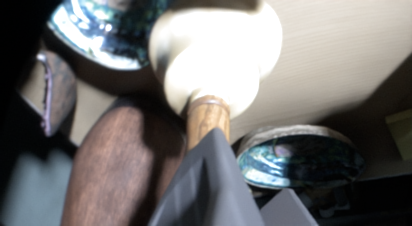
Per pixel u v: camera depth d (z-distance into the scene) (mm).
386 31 177
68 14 108
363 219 1594
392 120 261
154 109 232
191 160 55
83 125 263
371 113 265
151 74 213
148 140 212
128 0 132
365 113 266
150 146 212
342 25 177
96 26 138
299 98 251
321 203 1498
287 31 185
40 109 218
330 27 180
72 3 109
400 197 1920
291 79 230
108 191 181
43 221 870
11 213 670
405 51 192
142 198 203
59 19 103
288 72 223
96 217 171
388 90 235
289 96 249
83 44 136
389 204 1928
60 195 999
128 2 134
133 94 231
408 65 205
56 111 173
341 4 160
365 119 274
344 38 188
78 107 233
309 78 229
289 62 213
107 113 213
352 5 160
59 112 179
